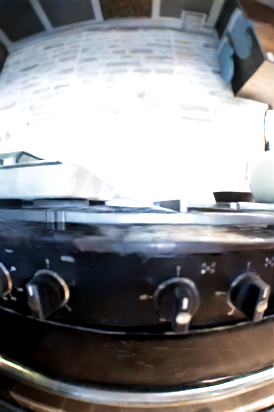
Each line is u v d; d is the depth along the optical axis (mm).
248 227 228
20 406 117
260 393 157
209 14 554
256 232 184
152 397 96
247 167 750
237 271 148
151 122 742
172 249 144
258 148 668
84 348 152
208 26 650
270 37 448
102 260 150
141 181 759
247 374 103
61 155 762
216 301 150
